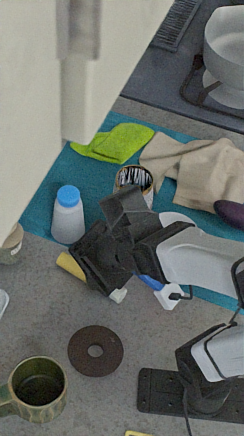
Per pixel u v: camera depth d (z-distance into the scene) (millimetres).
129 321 1106
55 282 1151
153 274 894
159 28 1526
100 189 1265
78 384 1045
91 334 1082
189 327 1099
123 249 966
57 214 1145
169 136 1340
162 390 1027
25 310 1120
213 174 1245
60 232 1174
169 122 1363
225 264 736
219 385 954
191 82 1434
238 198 1223
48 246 1193
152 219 931
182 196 1249
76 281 1151
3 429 1006
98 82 294
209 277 782
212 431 1000
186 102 1400
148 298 1131
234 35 1432
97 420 1012
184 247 816
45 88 266
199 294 1133
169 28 1528
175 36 1655
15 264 1173
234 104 1393
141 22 326
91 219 1225
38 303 1128
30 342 1087
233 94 1405
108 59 295
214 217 1225
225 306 1119
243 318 1107
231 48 1424
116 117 1372
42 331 1098
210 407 978
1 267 1169
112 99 327
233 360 826
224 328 883
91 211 1236
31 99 256
